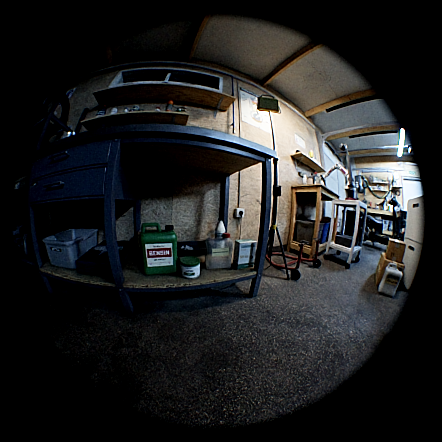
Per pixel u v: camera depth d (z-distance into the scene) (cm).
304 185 125.3
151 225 57.4
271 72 82.9
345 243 90.9
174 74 79.5
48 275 22.9
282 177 138.3
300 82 81.8
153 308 53.2
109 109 61.0
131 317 42.2
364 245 141.6
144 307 52.1
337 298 47.9
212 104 91.7
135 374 14.4
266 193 60.9
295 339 31.9
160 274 57.5
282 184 139.3
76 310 27.8
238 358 28.4
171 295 67.4
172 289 51.0
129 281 45.9
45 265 24.5
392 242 28.8
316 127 177.5
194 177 103.4
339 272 78.5
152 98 72.6
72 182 28.7
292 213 147.4
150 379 14.7
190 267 55.9
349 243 85.2
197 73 82.4
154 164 79.3
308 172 160.0
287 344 30.6
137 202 85.0
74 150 25.9
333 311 39.1
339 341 18.8
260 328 43.5
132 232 91.3
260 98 76.2
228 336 40.4
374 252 96.2
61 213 59.8
